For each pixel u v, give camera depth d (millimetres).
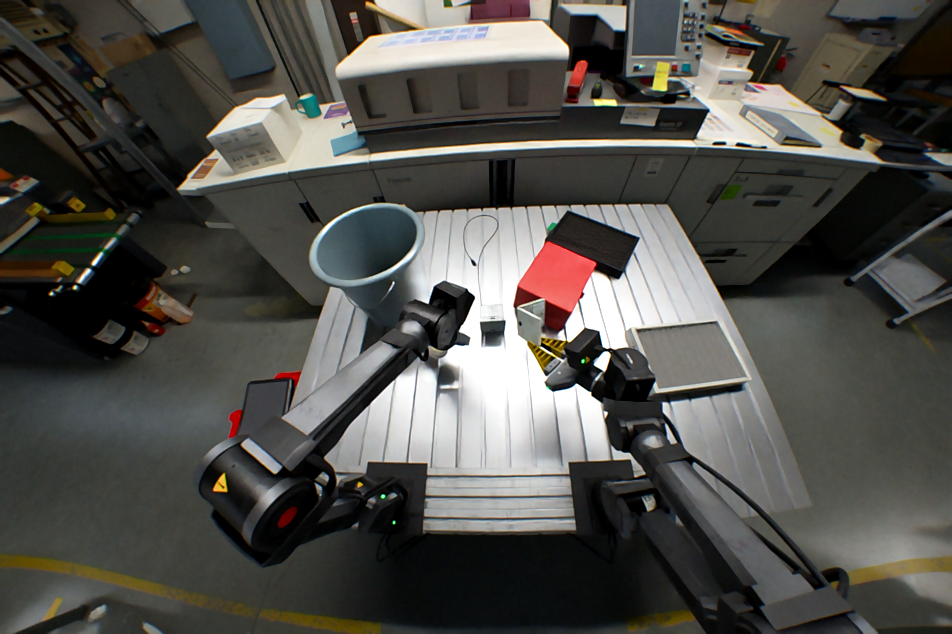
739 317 1654
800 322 1602
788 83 2280
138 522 1202
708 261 1552
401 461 627
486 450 630
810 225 1262
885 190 1393
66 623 921
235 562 1124
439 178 1088
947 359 1361
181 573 1088
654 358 686
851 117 1297
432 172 1065
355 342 803
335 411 242
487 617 1007
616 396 424
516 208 1081
